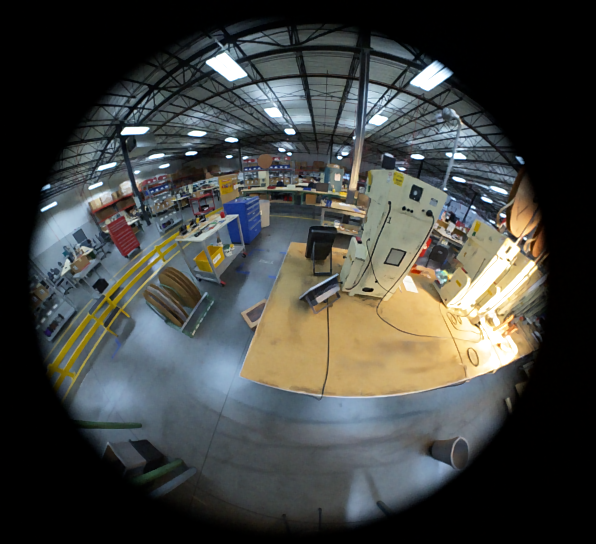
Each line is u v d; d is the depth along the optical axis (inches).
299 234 125.94
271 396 36.88
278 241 114.92
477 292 19.22
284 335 25.82
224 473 13.90
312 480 14.00
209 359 44.80
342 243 115.74
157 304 37.59
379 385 17.17
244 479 13.46
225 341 51.55
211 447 20.08
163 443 15.36
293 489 11.76
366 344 23.63
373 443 20.73
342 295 33.54
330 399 35.59
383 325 26.50
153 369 35.50
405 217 17.28
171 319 46.45
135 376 29.99
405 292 33.83
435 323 24.64
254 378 19.40
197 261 65.67
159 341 45.91
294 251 48.33
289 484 13.18
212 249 77.40
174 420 23.52
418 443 14.87
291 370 20.73
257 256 97.92
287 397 36.78
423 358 18.85
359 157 91.44
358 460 17.25
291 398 36.52
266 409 33.28
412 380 16.19
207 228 61.36
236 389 37.65
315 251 39.58
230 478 12.92
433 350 19.48
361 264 26.39
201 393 34.16
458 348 17.50
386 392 15.90
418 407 25.46
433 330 23.27
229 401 33.97
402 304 30.57
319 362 21.72
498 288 15.40
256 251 102.98
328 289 28.80
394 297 32.57
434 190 12.21
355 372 19.74
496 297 16.18
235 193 99.24
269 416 31.47
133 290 67.99
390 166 14.38
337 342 24.49
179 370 38.71
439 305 28.06
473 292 19.90
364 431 24.88
